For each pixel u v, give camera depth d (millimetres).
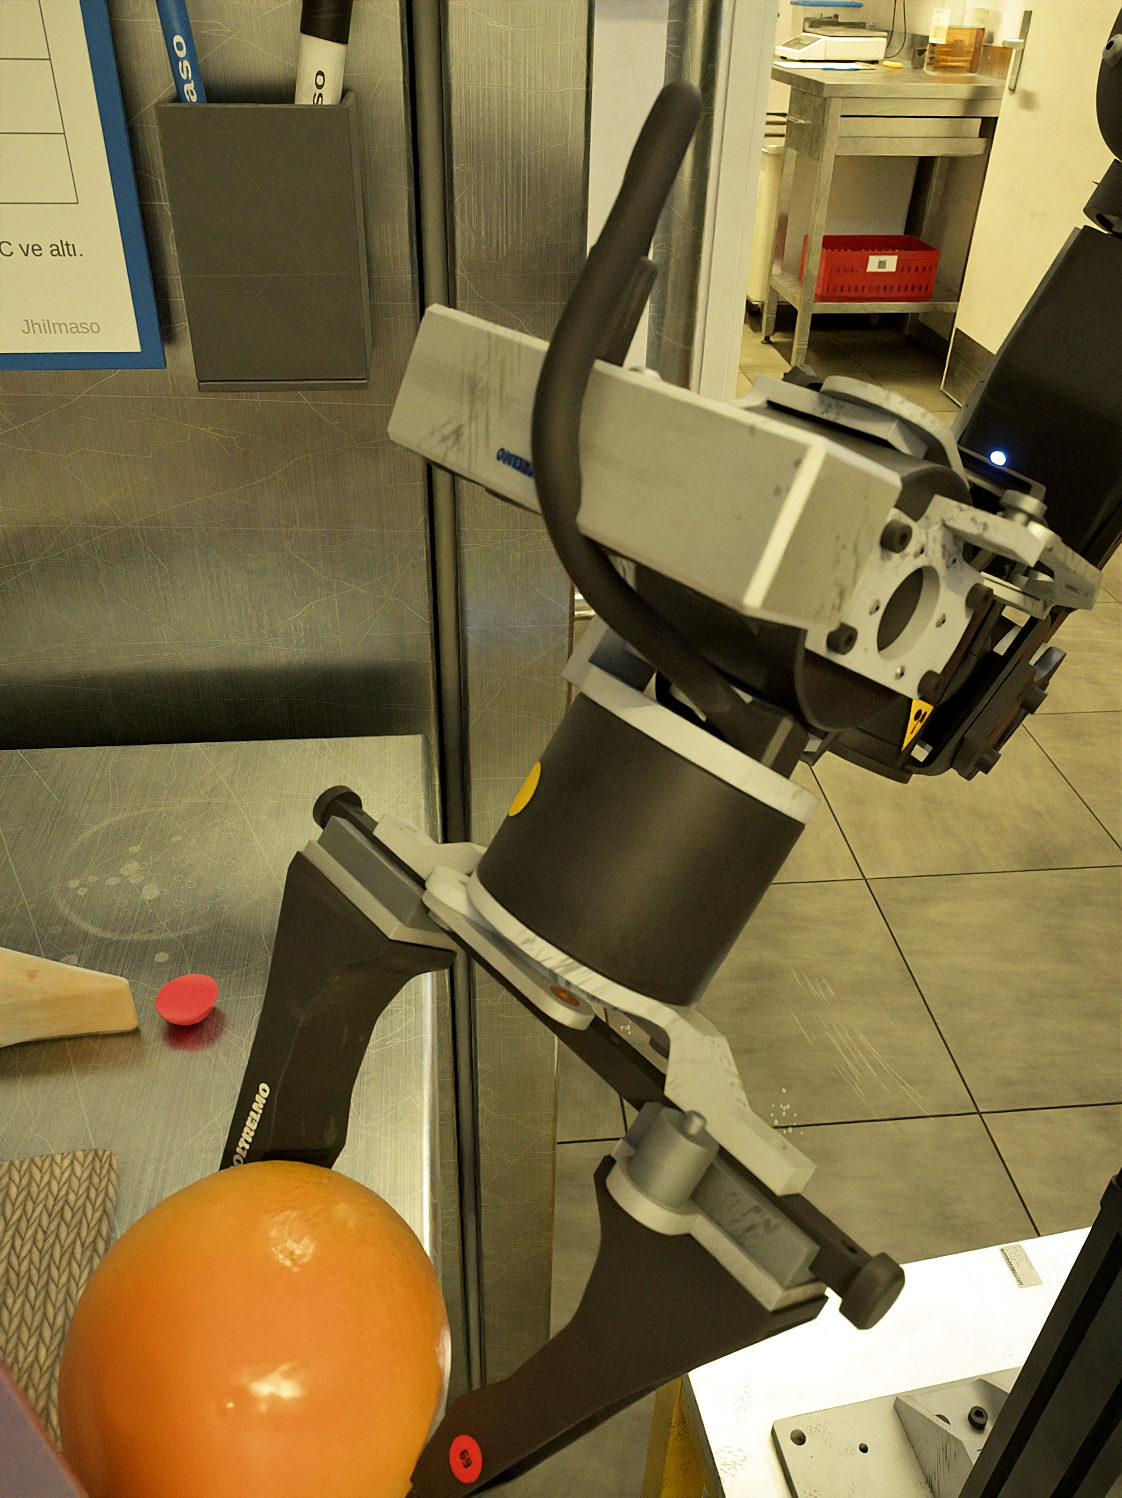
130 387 450
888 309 3918
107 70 377
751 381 3971
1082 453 371
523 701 555
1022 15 3280
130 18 382
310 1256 222
